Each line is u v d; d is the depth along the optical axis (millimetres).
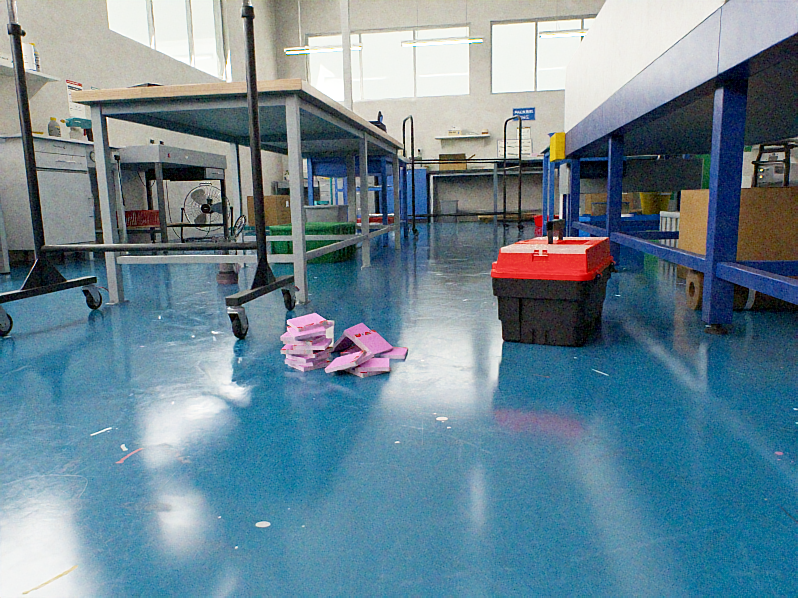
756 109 2106
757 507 743
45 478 871
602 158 5161
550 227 1702
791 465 854
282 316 2065
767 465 856
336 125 2825
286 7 10103
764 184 6104
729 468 849
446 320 1929
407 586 608
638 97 2247
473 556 656
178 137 6980
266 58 9772
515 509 752
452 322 1896
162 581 626
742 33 1334
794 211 2159
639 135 2940
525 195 10018
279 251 3851
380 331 1791
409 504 771
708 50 1538
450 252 4356
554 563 640
